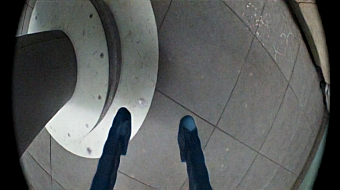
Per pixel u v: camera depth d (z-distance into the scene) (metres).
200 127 0.519
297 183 0.764
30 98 0.130
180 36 0.440
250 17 0.445
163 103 0.483
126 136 0.168
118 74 0.371
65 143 0.430
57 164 0.501
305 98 0.577
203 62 0.466
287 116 0.577
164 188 0.572
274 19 0.454
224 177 0.599
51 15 0.249
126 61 0.394
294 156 0.683
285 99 0.549
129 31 0.377
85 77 0.299
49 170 0.506
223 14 0.436
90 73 0.299
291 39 0.482
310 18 0.310
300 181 0.739
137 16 0.370
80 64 0.291
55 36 0.223
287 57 0.499
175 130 0.511
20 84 0.108
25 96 0.118
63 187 0.538
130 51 0.389
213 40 0.453
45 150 0.478
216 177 0.591
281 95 0.539
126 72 0.401
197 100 0.494
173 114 0.496
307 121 0.630
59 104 0.233
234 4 0.430
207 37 0.449
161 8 0.415
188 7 0.422
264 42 0.472
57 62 0.209
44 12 0.242
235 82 0.495
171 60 0.455
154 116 0.491
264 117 0.551
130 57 0.393
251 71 0.493
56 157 0.492
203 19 0.435
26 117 0.119
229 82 0.492
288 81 0.529
